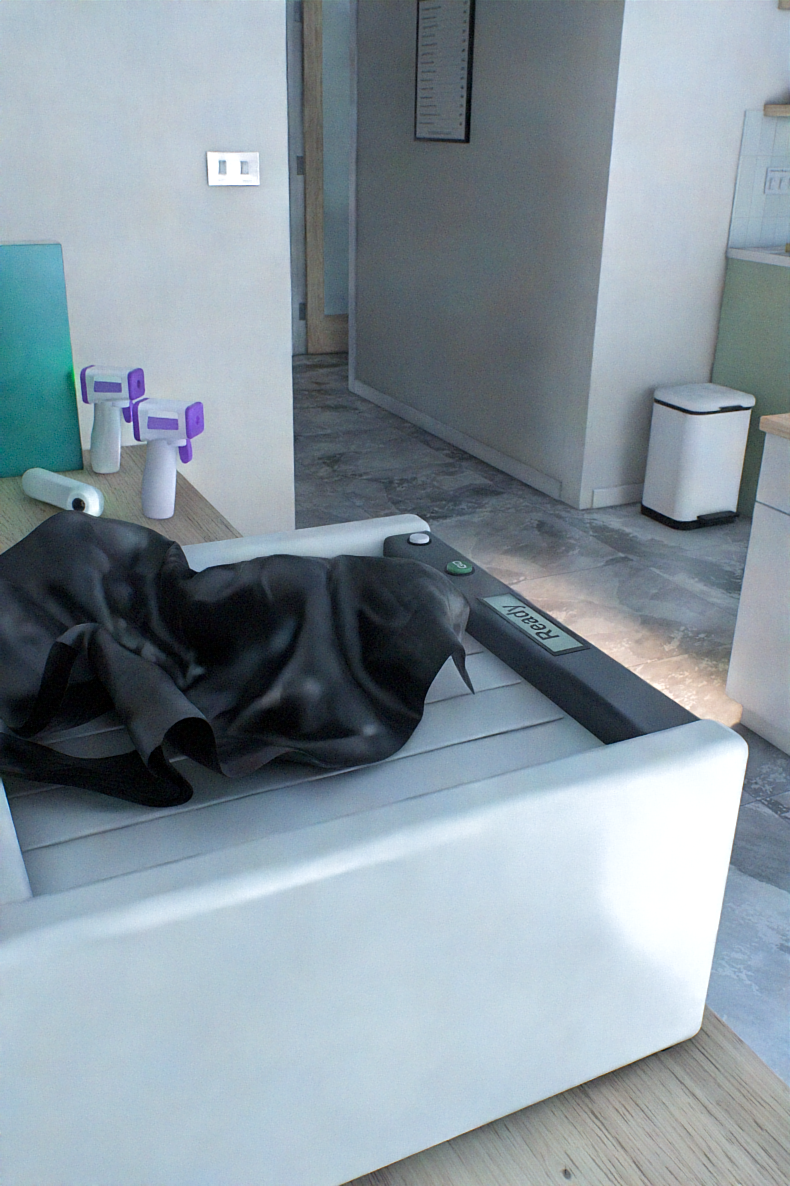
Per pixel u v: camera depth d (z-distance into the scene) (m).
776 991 1.739
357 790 0.525
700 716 2.552
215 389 3.146
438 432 4.781
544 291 3.897
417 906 0.462
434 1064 0.505
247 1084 0.455
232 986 0.432
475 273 4.307
